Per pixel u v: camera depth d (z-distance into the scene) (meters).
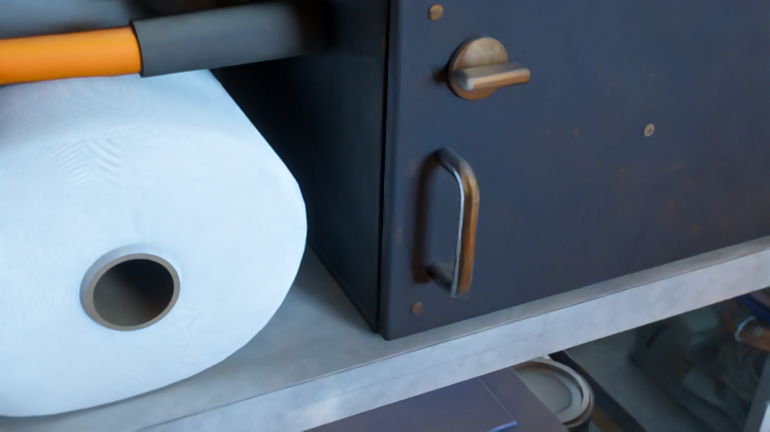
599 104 0.464
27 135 0.361
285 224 0.429
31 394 0.410
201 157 0.391
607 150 0.483
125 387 0.433
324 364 0.465
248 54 0.439
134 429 0.420
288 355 0.471
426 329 0.488
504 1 0.405
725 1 0.469
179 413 0.430
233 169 0.401
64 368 0.411
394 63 0.397
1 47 0.391
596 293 0.531
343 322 0.498
